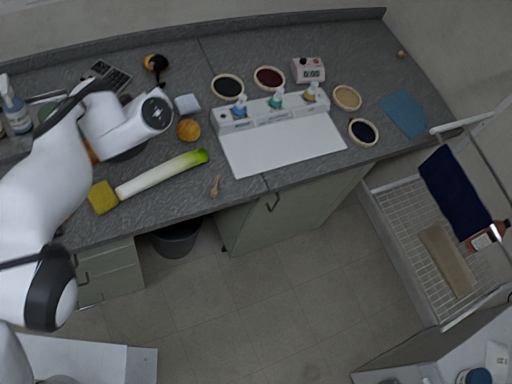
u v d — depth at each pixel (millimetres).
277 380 1736
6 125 1053
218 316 1822
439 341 1455
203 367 1697
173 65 1292
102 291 1501
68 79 1179
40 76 1163
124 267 1351
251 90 1310
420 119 1422
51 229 489
